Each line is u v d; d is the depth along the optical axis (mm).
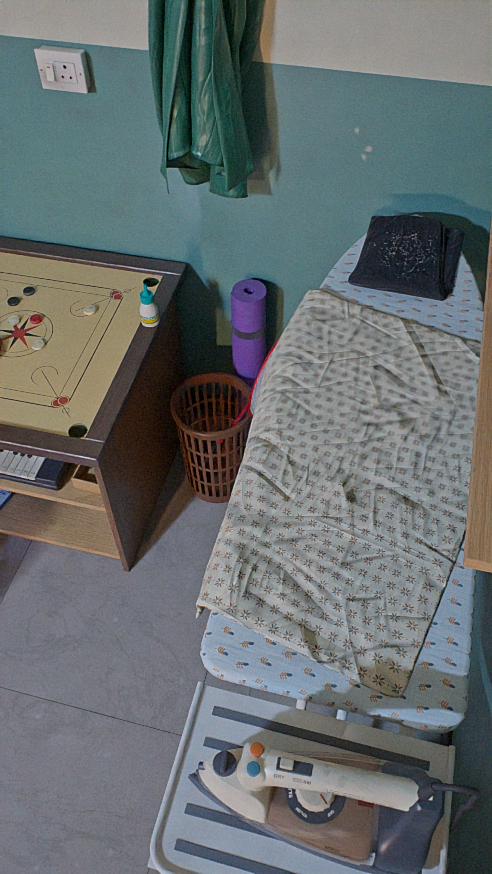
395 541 1099
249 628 1019
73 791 1708
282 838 859
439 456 1196
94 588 2031
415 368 1319
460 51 1383
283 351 1353
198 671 1880
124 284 1903
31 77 1650
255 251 1864
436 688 965
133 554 2064
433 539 1100
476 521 773
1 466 1855
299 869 847
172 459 2284
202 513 2177
